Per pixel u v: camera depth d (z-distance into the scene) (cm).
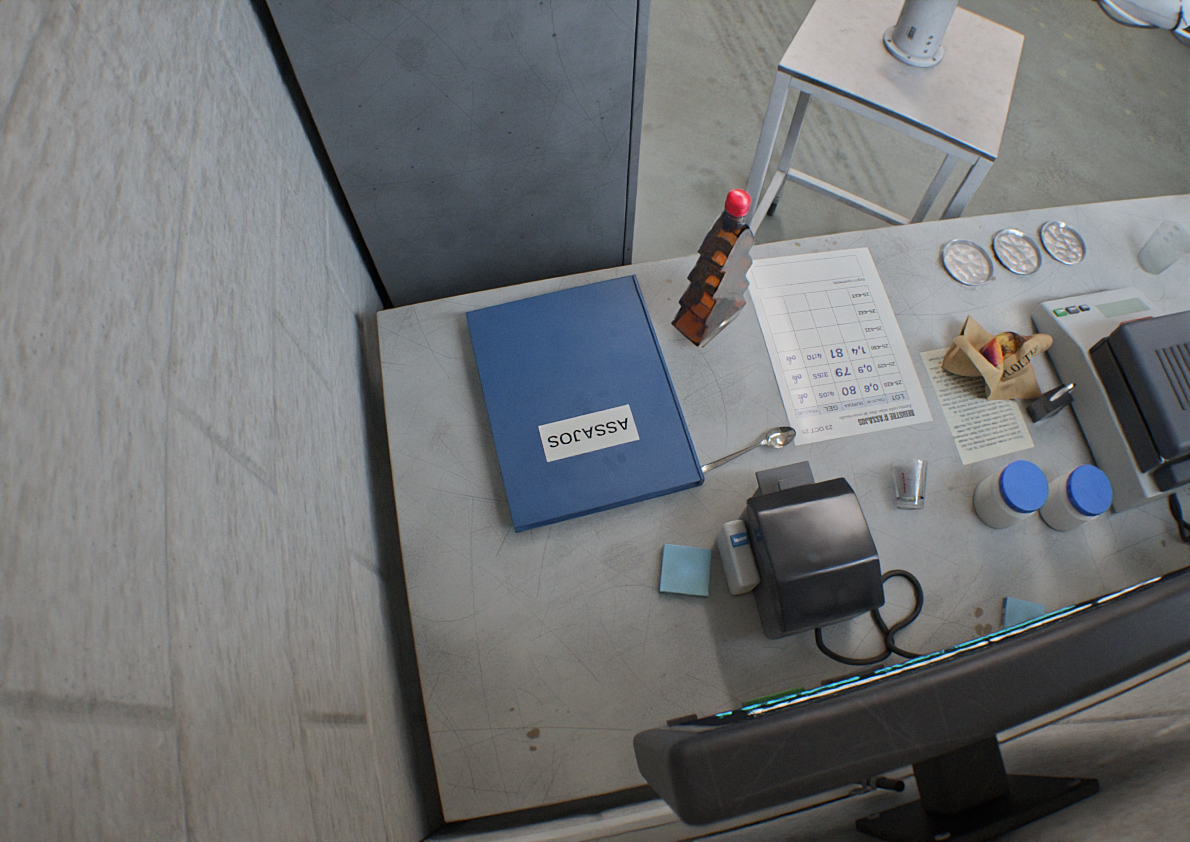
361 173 101.9
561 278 108.8
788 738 26.5
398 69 86.8
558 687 86.1
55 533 30.4
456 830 91.1
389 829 71.0
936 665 28.6
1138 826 24.4
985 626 88.7
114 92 41.6
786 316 106.5
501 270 131.9
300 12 75.4
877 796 50.5
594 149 108.4
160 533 40.9
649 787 98.4
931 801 36.8
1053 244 113.3
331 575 74.1
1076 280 110.7
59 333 33.4
